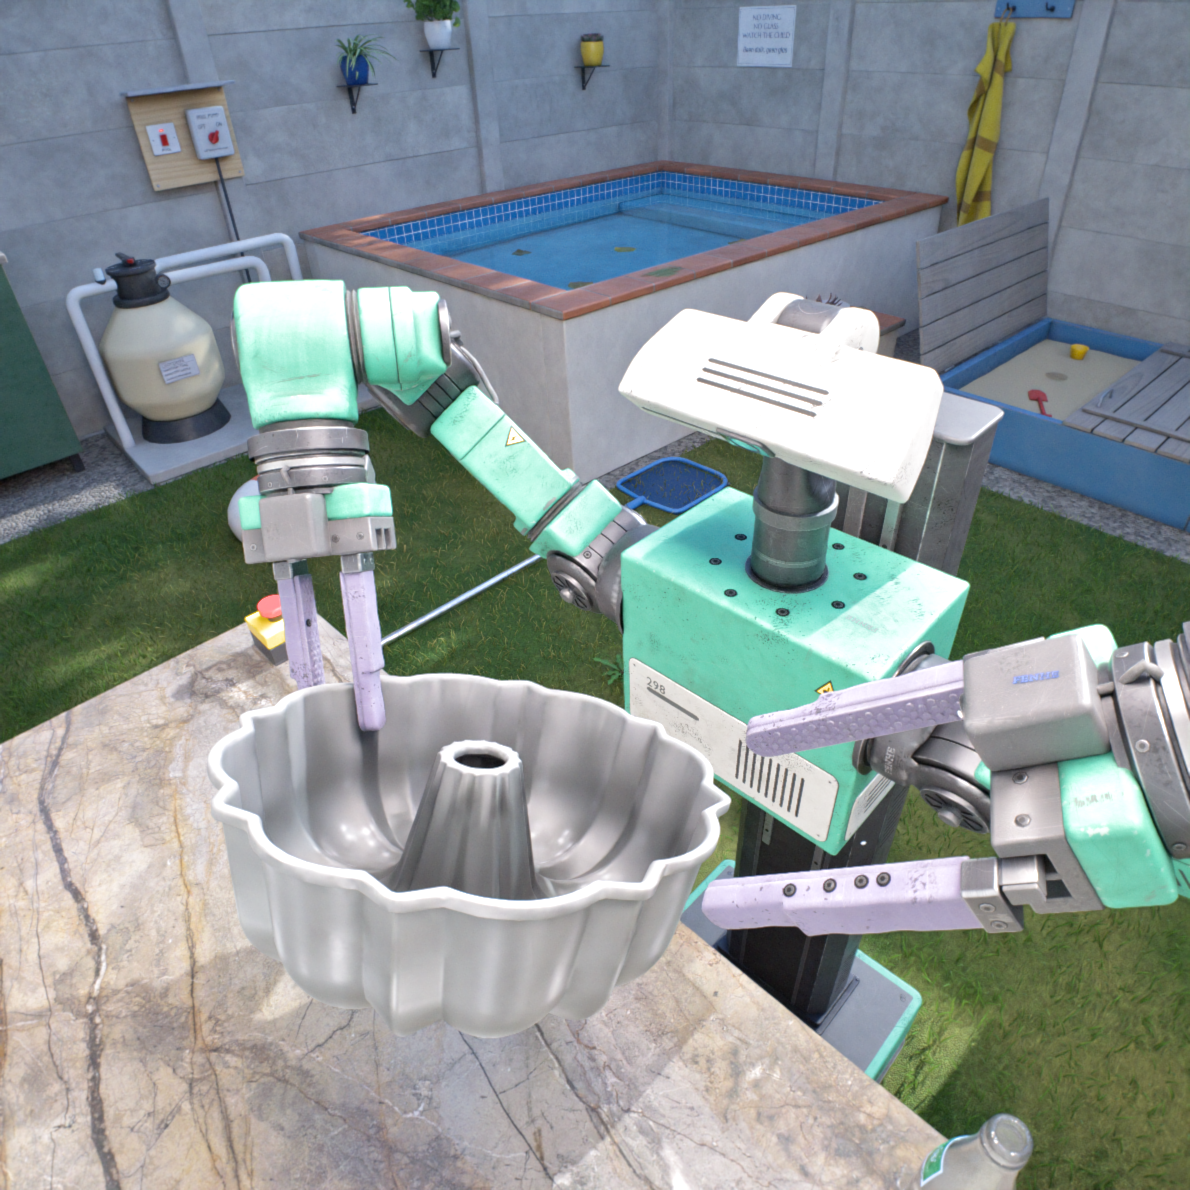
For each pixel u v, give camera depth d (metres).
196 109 3.337
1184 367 3.209
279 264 3.971
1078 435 2.814
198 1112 0.653
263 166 3.719
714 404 0.532
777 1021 0.701
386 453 3.389
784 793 0.680
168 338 3.215
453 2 3.806
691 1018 0.707
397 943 0.297
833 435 0.481
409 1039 0.700
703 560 0.676
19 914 0.810
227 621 2.481
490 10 4.121
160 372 3.238
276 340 0.436
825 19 4.132
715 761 0.732
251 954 0.770
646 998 0.723
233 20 3.369
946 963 1.512
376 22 3.771
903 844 1.735
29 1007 0.729
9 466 3.144
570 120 4.745
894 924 0.249
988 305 3.394
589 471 3.083
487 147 4.414
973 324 3.342
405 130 4.103
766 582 0.647
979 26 3.618
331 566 2.708
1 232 3.145
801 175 4.648
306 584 0.482
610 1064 0.678
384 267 3.426
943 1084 1.337
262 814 0.415
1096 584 2.461
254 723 0.425
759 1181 0.601
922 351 3.126
